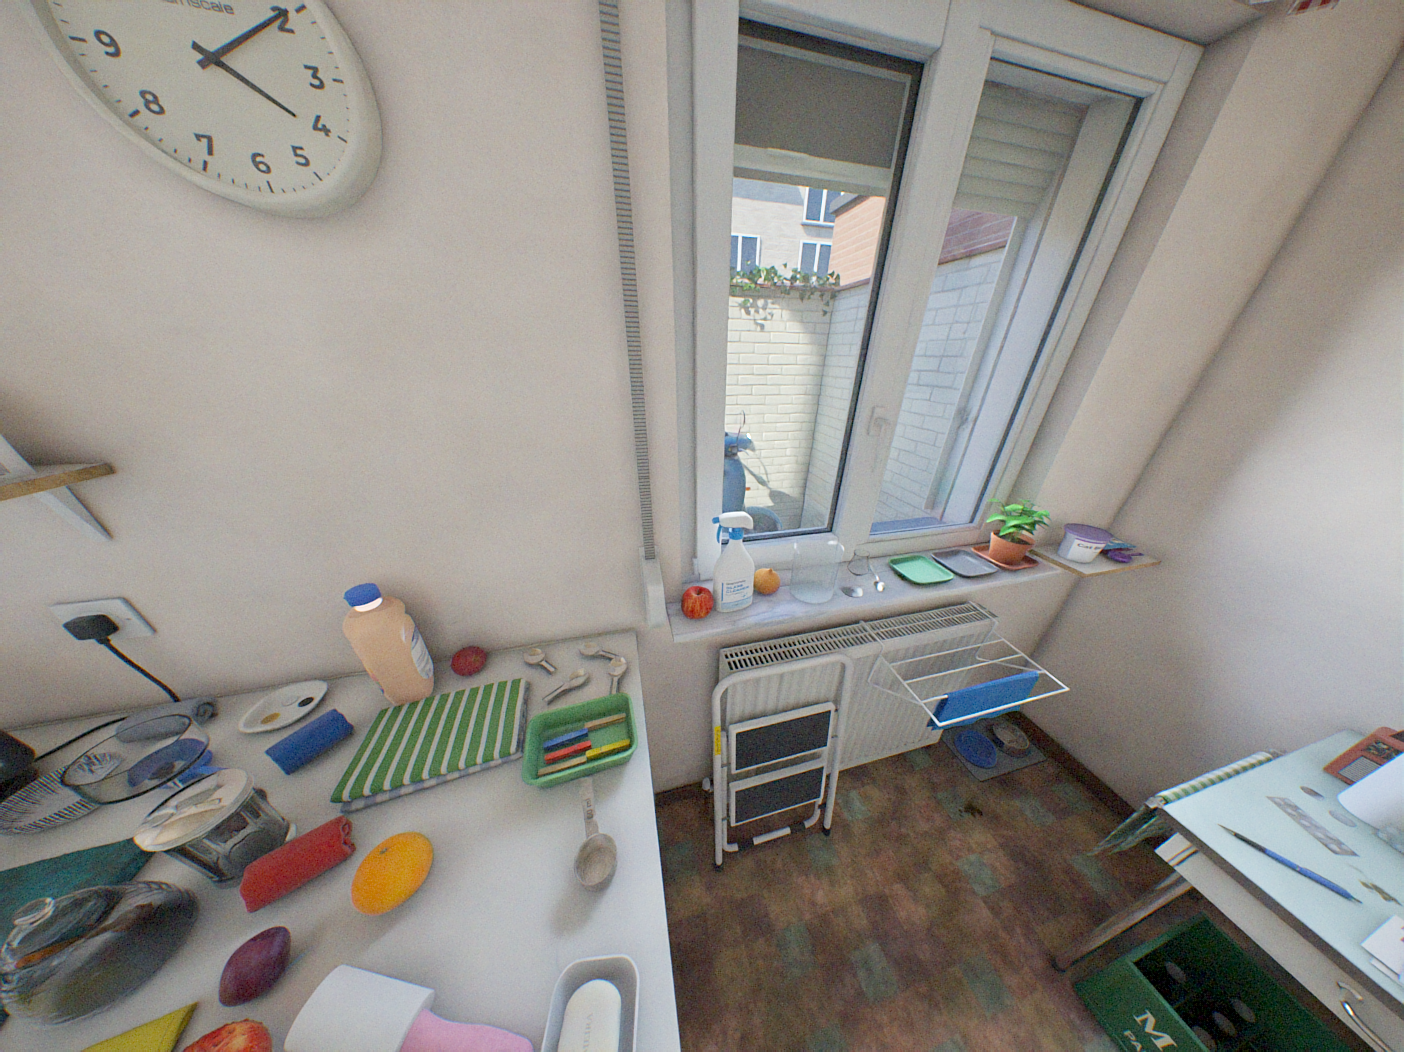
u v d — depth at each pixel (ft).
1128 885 3.659
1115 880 3.692
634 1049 1.122
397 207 1.549
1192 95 2.342
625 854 1.618
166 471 1.754
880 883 3.644
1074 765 4.580
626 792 1.847
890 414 2.903
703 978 3.071
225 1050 1.035
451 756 1.903
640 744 2.075
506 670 2.543
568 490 2.295
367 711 2.238
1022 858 3.844
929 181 2.148
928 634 3.410
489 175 1.575
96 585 1.892
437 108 1.453
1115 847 3.944
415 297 1.695
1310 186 2.661
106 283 1.443
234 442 1.769
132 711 2.211
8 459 1.447
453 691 2.379
